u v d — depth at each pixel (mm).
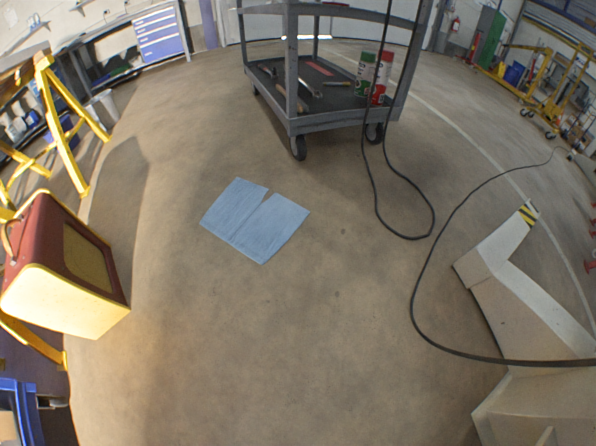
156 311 498
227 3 1850
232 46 2380
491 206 732
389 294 541
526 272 547
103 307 393
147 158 872
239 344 469
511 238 490
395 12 2483
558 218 715
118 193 748
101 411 298
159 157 870
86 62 1521
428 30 2864
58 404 218
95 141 1049
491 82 2826
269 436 342
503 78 2891
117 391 349
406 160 861
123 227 650
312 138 923
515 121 1533
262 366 441
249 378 423
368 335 482
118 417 304
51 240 282
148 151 905
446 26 2814
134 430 295
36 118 1374
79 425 240
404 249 618
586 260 534
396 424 346
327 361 450
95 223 658
